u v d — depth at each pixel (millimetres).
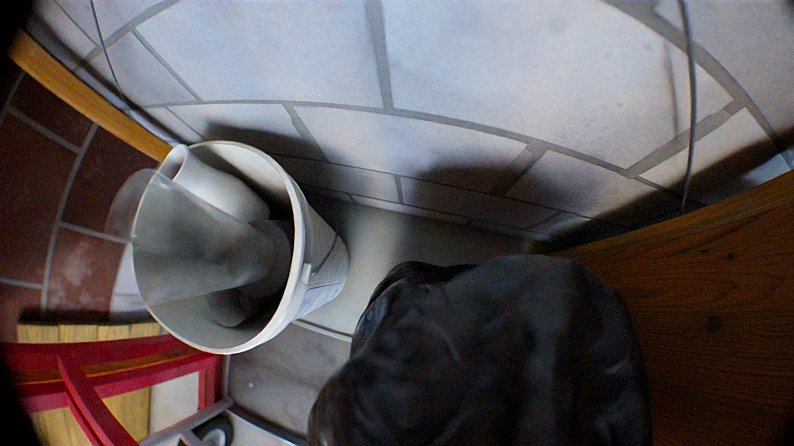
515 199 344
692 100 73
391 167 331
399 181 379
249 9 110
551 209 345
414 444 91
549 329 110
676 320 132
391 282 344
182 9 96
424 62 149
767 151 66
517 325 123
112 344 179
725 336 75
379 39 137
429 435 97
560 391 87
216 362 421
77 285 198
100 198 251
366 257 528
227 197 291
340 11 116
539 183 276
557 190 280
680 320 128
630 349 105
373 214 554
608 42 91
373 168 347
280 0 106
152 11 87
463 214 469
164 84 186
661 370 127
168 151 320
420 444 92
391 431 93
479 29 115
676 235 169
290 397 432
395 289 234
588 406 96
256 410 415
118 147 268
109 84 166
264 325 308
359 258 527
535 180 272
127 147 291
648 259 191
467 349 126
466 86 163
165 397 393
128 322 339
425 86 173
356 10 115
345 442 88
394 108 209
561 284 127
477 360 123
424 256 528
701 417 63
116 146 263
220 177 280
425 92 179
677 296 139
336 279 414
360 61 158
